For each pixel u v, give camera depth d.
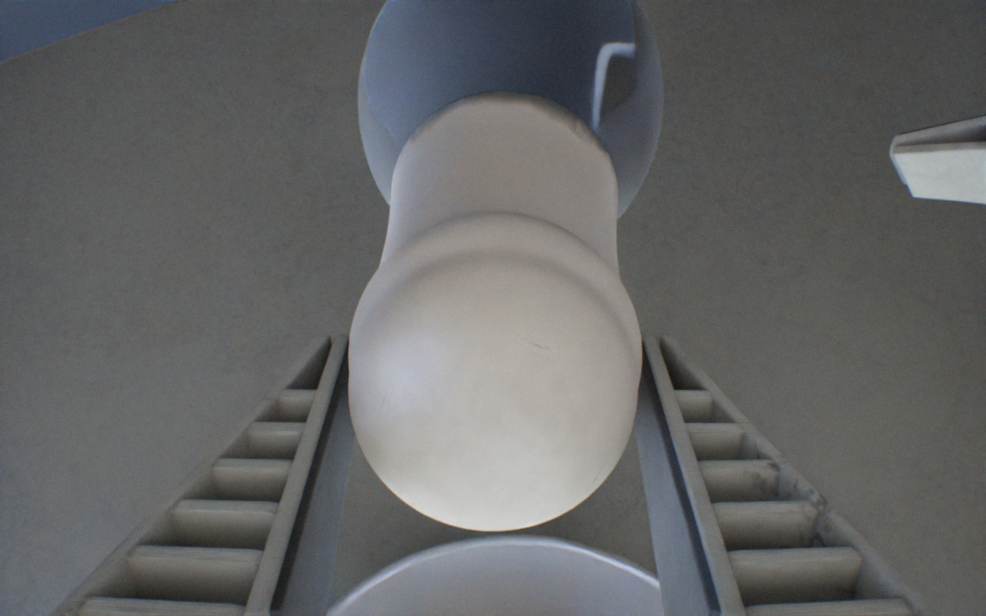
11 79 0.768
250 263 0.690
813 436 0.637
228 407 0.642
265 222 0.706
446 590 0.489
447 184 0.146
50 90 0.762
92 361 0.655
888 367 0.660
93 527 0.604
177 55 0.777
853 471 0.627
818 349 0.666
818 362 0.661
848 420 0.643
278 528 0.100
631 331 0.127
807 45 0.789
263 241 0.699
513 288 0.116
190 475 0.109
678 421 0.120
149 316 0.671
